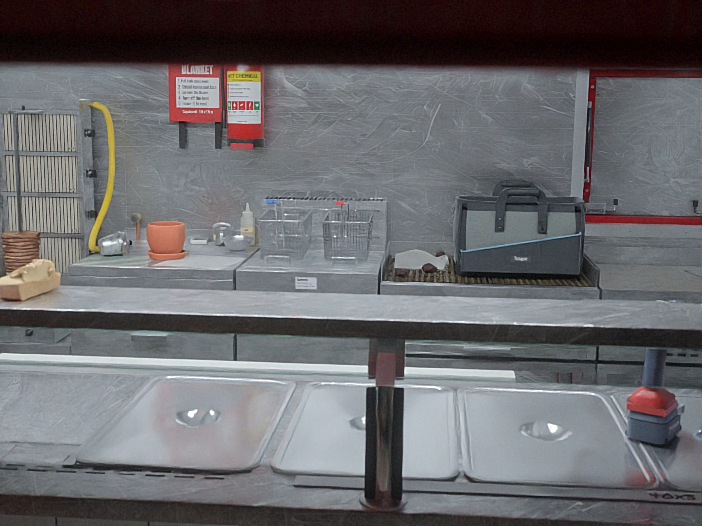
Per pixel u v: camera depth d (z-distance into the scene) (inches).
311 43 12.57
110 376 84.11
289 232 148.23
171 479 61.47
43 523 59.91
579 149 147.99
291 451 66.43
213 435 69.32
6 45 12.78
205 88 149.39
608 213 153.28
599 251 148.84
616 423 72.90
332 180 152.24
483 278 132.87
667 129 150.26
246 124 145.26
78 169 148.65
